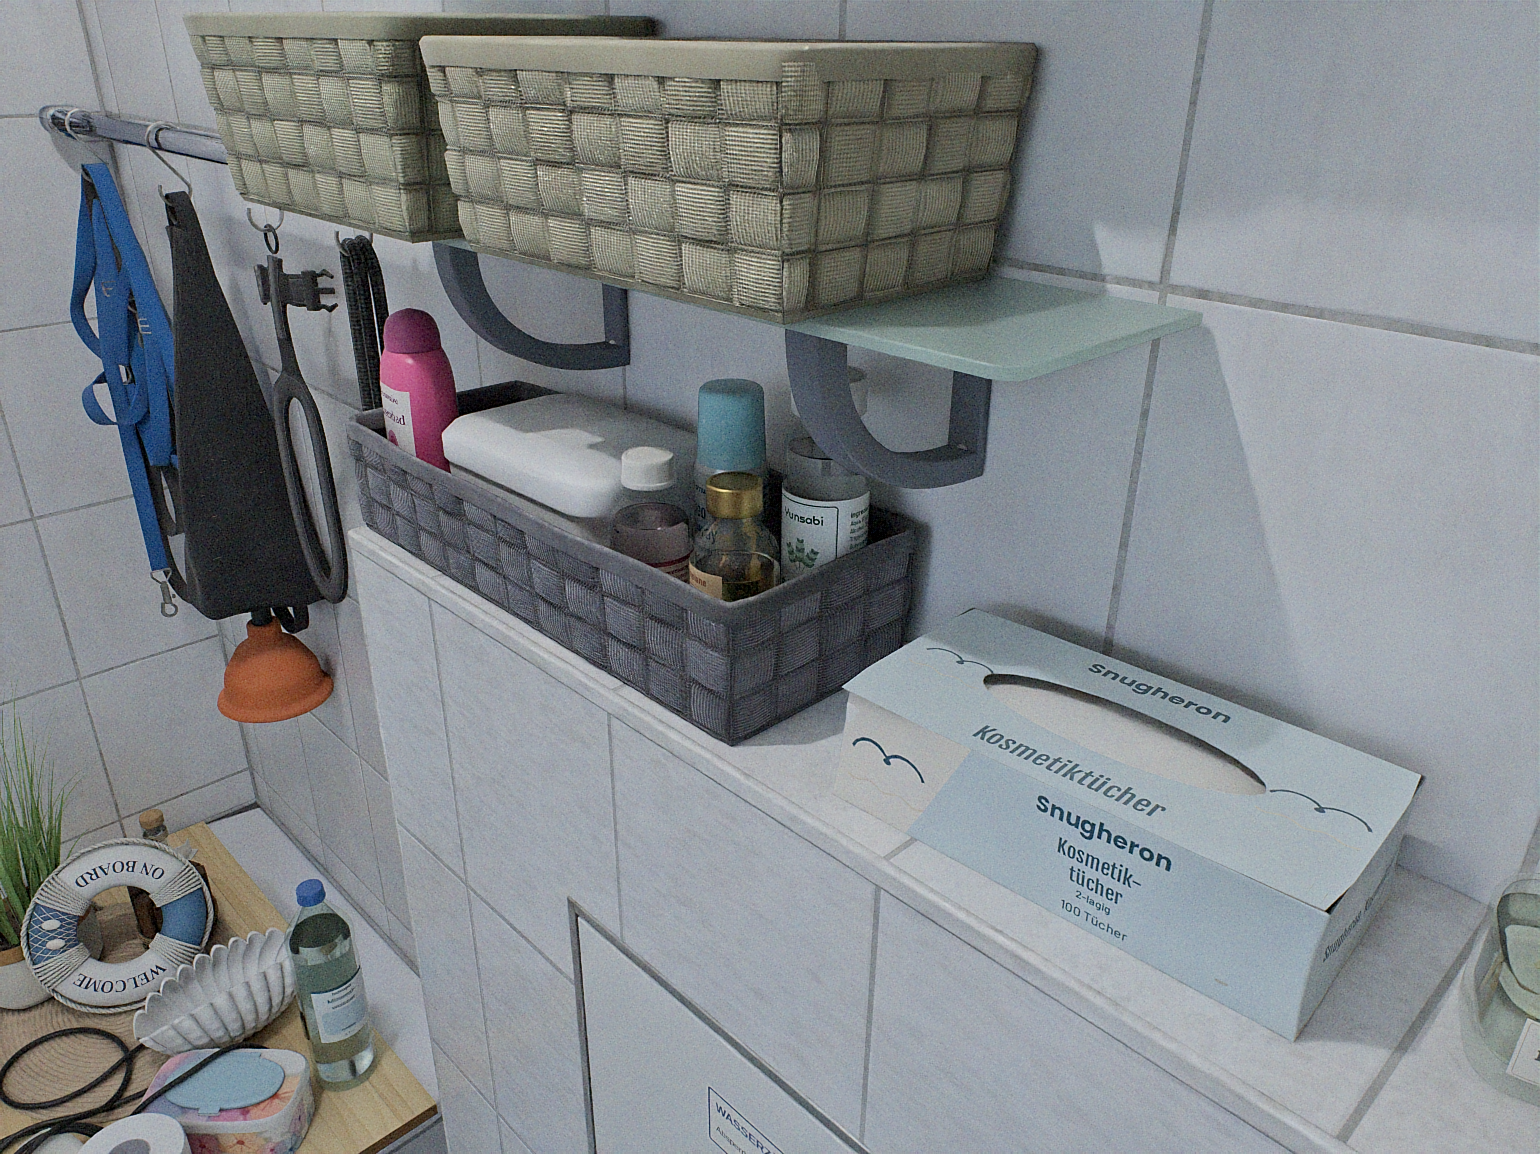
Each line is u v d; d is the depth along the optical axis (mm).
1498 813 483
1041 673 551
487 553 722
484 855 851
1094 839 460
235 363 1235
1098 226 534
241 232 1267
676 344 782
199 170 1301
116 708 1723
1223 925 433
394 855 1519
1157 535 560
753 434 656
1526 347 426
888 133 469
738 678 582
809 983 589
